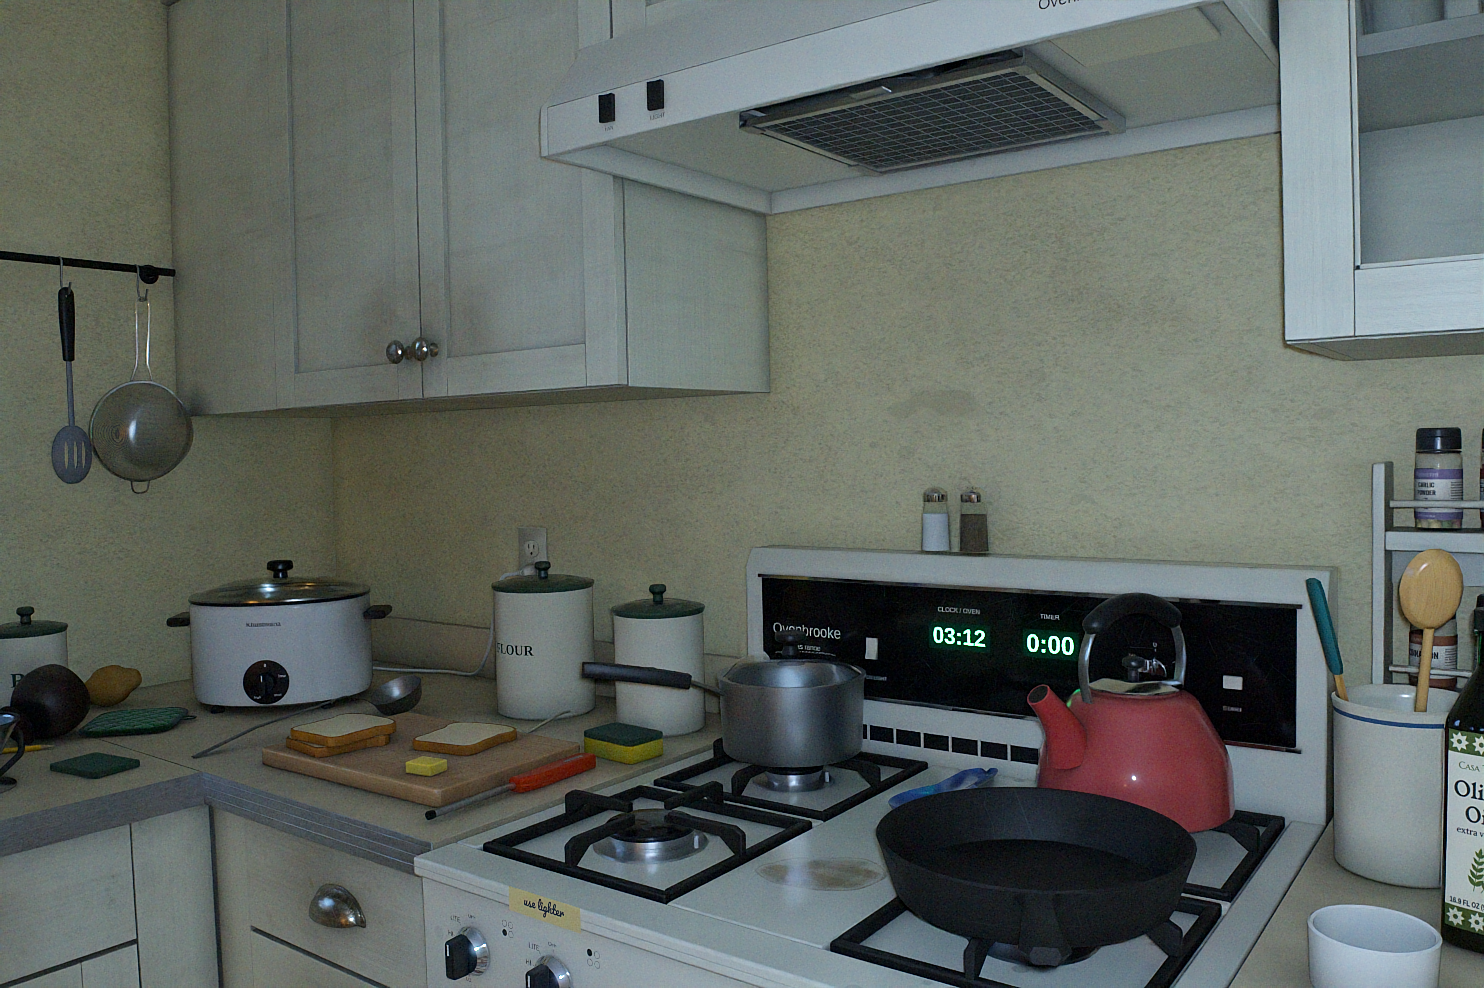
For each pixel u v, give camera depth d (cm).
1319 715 119.0
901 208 154.9
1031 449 145.3
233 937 149.3
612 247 142.2
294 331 185.1
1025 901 81.2
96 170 196.7
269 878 142.8
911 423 155.4
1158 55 108.5
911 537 156.2
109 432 199.1
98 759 150.7
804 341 165.2
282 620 180.5
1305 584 120.0
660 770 146.8
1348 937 85.7
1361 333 93.1
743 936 96.0
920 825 104.9
